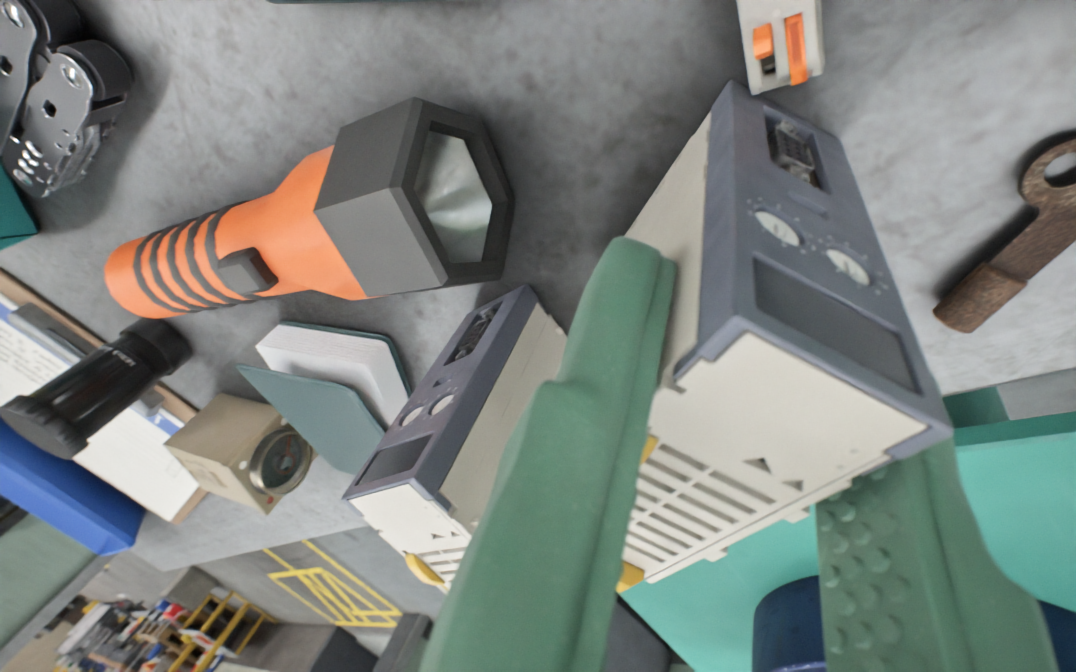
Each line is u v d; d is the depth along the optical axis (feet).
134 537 1.941
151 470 1.594
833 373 0.203
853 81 0.384
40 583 7.436
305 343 0.795
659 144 0.462
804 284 0.239
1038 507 0.664
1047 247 0.394
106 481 1.961
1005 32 0.343
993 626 0.189
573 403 0.200
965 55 0.356
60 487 1.843
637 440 0.200
